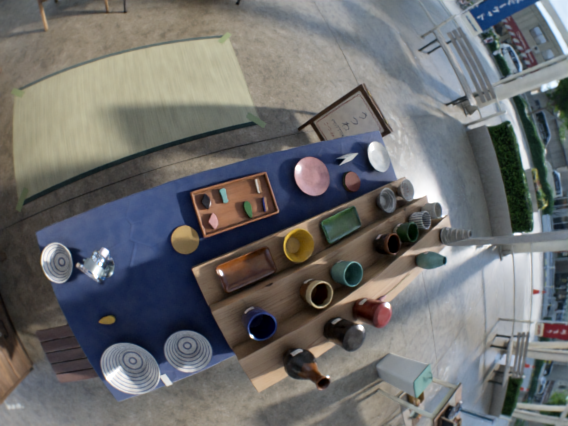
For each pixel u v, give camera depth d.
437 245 0.871
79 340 0.449
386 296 0.694
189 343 0.615
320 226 0.812
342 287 0.704
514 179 3.055
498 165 3.190
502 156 3.118
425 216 0.889
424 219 0.897
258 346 0.513
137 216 0.615
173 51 1.362
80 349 0.614
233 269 0.649
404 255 0.757
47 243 0.451
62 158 0.956
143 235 0.617
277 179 0.856
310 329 0.556
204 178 0.732
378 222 0.897
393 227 0.868
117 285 0.553
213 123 1.462
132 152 1.191
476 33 2.689
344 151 1.027
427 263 0.722
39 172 0.866
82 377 0.579
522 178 2.900
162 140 1.290
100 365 0.464
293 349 0.496
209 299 0.608
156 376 0.501
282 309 0.618
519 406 3.521
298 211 0.878
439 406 1.302
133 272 0.585
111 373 0.441
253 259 0.681
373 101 1.354
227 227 0.739
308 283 0.610
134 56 1.217
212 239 0.719
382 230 0.836
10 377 0.364
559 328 2.428
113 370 0.453
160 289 0.616
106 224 0.563
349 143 1.050
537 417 2.642
